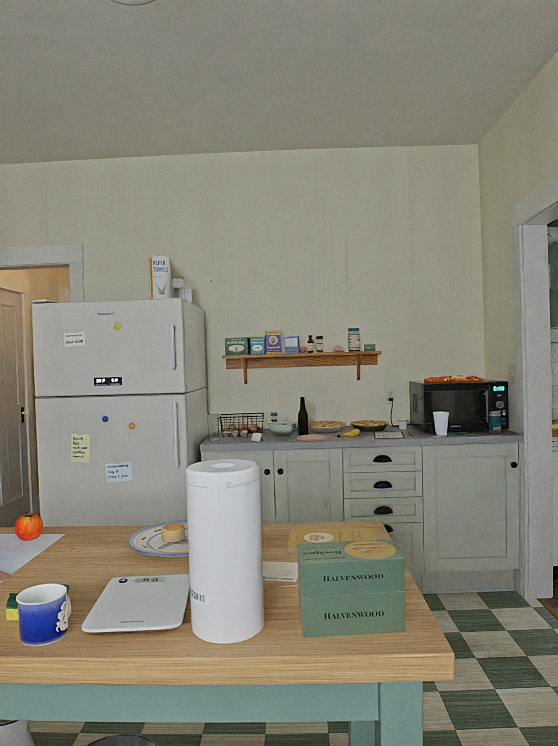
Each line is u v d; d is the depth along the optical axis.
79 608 0.975
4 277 4.384
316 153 3.458
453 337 3.457
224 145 3.356
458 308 3.453
